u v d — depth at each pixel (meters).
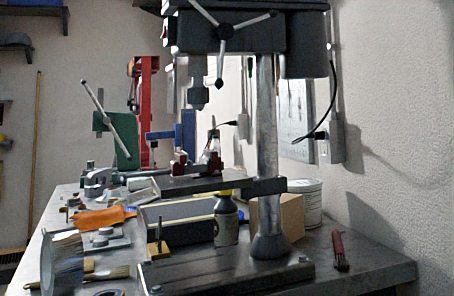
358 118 1.234
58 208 1.656
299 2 1.097
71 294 0.865
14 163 3.556
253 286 0.862
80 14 3.949
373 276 0.941
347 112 1.289
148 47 4.123
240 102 2.248
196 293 0.820
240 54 1.045
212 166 0.966
